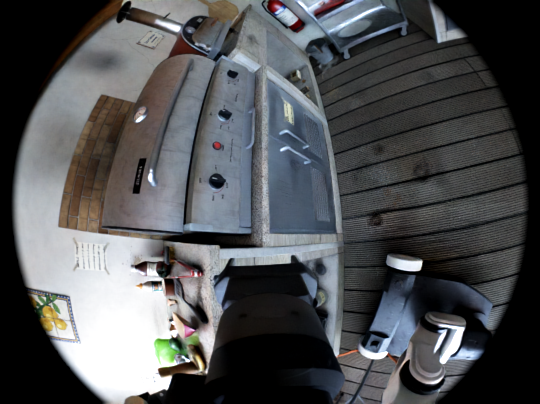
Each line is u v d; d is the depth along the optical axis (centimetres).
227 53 66.8
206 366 38.2
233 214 52.7
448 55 44.9
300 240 71.5
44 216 36.0
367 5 68.7
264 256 56.2
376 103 93.7
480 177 43.7
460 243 50.7
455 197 55.8
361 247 94.4
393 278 61.0
